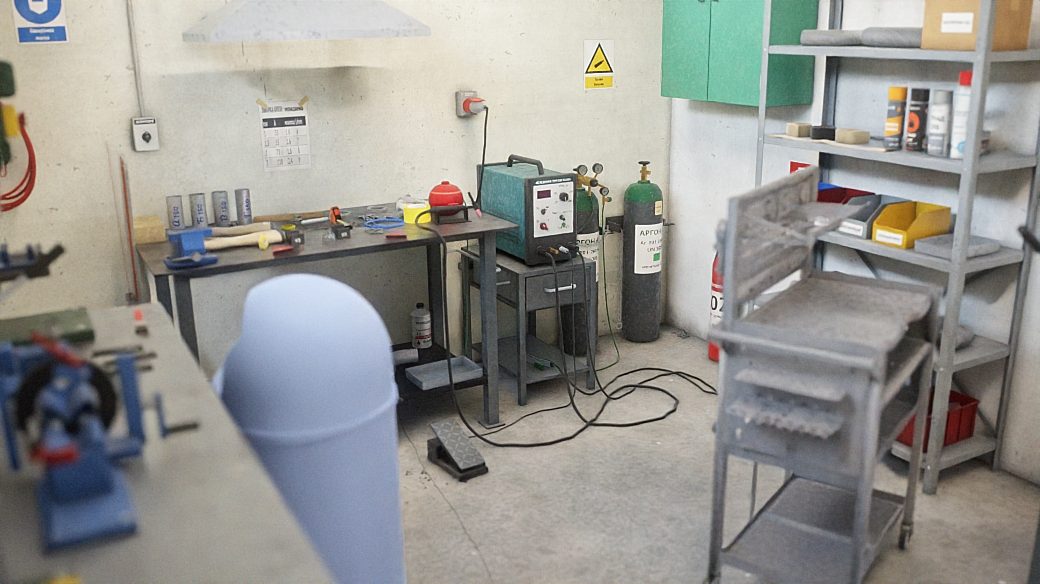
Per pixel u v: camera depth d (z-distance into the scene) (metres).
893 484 3.403
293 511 2.221
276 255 3.291
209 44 3.736
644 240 4.782
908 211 3.494
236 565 1.367
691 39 4.240
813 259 4.151
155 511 1.523
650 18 4.726
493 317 3.832
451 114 4.326
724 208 4.681
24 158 3.511
